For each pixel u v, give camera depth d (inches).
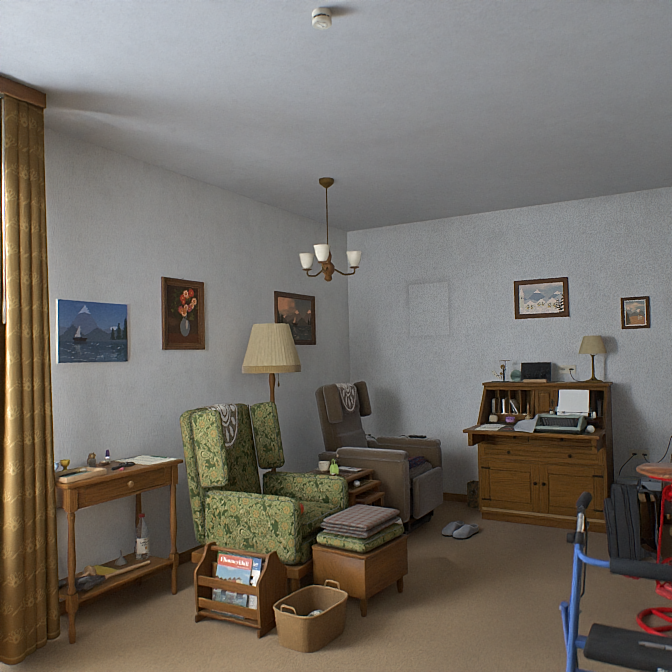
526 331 202.28
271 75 104.45
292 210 201.18
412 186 175.45
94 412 133.71
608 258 189.88
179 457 155.58
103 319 135.59
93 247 134.88
